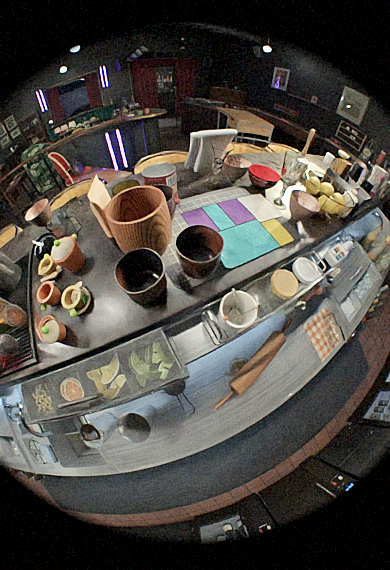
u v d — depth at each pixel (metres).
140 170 0.831
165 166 0.406
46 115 2.374
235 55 1.900
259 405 0.482
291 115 2.445
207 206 0.463
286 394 0.492
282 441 0.908
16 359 0.262
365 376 1.058
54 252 0.306
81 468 0.326
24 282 0.355
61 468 0.301
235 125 1.530
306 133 2.146
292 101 2.116
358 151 1.641
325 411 0.978
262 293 0.434
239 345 0.583
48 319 0.280
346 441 0.625
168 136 3.311
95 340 0.308
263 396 0.497
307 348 0.564
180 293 0.354
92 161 1.907
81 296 0.312
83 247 0.410
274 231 0.428
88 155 1.791
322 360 0.536
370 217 0.779
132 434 0.341
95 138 1.625
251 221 0.441
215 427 0.453
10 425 0.331
